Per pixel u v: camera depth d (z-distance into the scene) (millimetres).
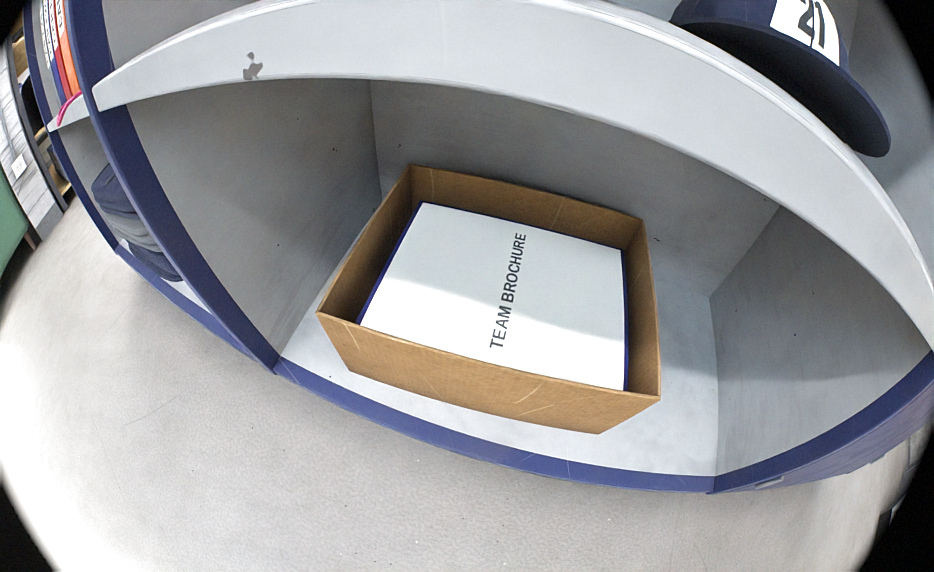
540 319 331
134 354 445
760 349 297
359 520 349
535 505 374
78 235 655
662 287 490
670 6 212
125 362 428
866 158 113
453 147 456
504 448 336
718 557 255
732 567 227
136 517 235
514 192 412
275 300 359
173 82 67
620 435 340
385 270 363
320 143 359
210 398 430
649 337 291
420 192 455
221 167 228
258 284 322
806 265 233
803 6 51
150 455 329
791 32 68
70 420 283
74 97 103
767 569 183
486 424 354
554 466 321
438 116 424
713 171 328
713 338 426
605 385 285
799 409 184
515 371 254
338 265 490
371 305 333
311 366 385
